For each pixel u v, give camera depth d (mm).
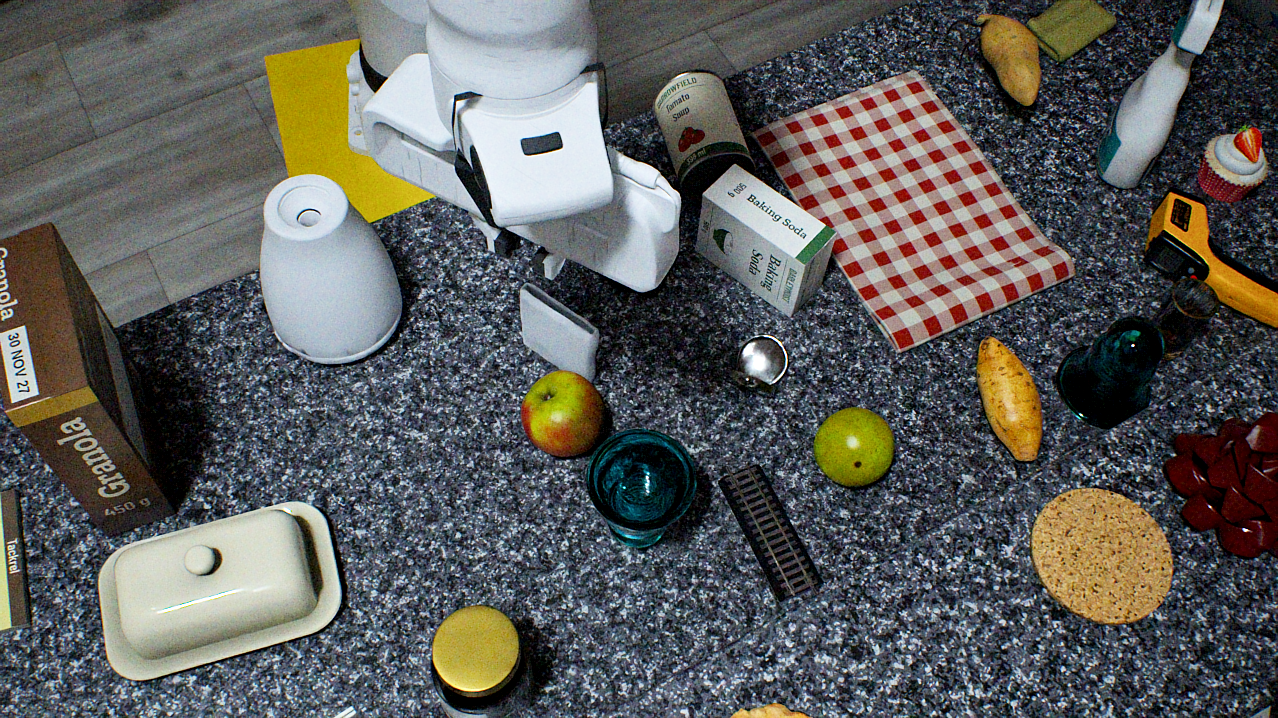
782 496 1085
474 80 604
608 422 1112
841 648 814
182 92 2463
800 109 1308
